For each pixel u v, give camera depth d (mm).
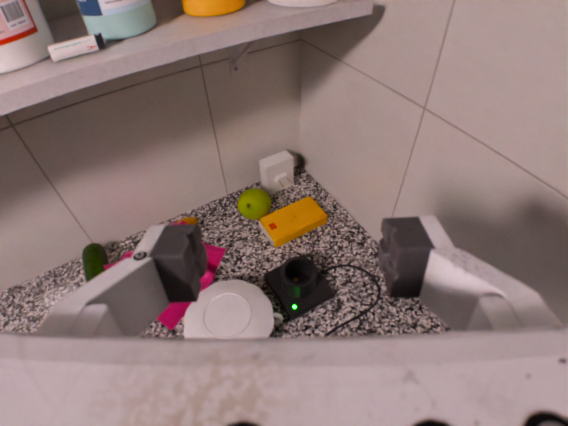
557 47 263
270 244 659
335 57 540
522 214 359
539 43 274
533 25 272
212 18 339
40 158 496
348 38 493
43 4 378
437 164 443
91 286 76
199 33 308
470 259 76
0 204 505
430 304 87
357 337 53
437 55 374
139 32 313
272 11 347
